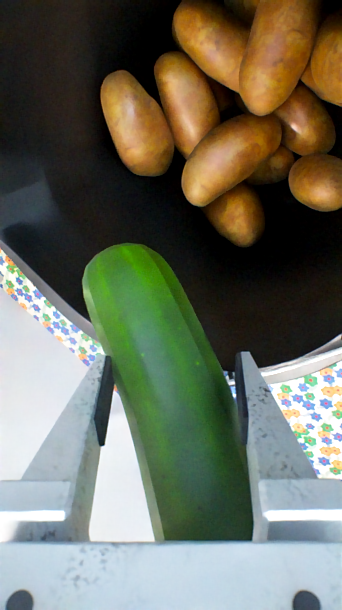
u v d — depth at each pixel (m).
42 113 0.410
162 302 0.189
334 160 0.436
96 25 0.401
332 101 0.451
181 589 0.114
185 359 0.185
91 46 0.416
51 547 0.124
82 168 0.463
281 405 0.748
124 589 0.115
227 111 0.532
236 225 0.471
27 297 0.865
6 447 0.743
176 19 0.404
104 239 0.470
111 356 0.192
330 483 0.133
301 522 0.128
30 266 0.420
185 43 0.409
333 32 0.341
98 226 0.470
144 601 0.113
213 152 0.441
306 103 0.451
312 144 0.465
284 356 0.363
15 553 0.123
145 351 0.185
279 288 0.441
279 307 0.417
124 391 0.190
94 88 0.450
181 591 0.114
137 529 0.789
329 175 0.421
